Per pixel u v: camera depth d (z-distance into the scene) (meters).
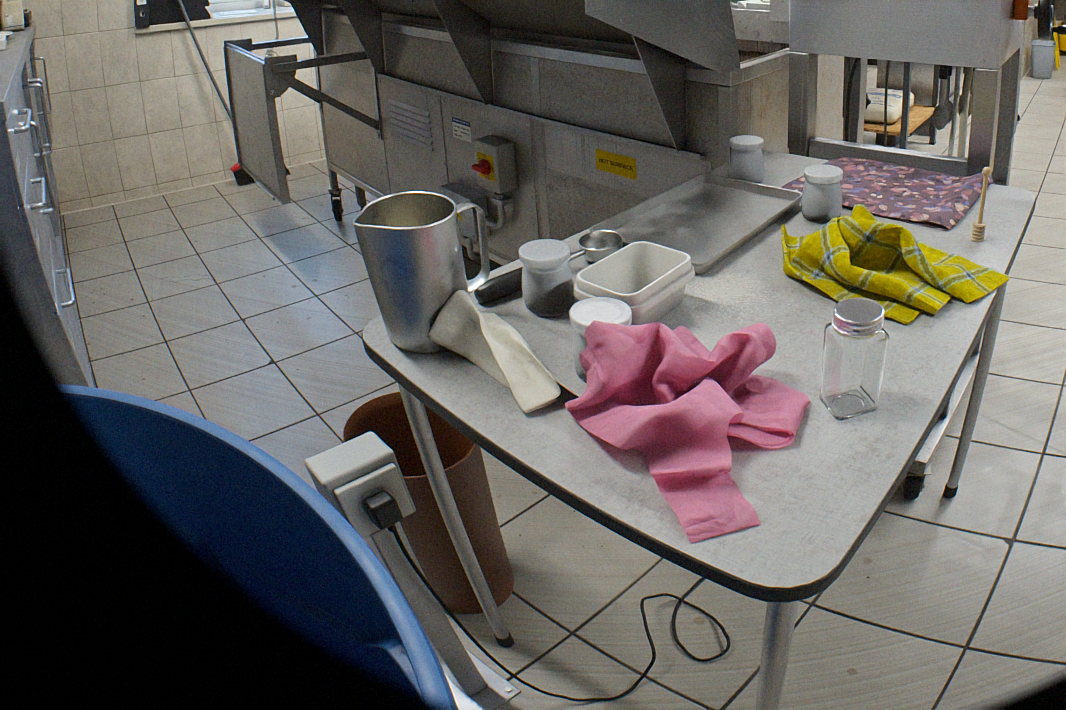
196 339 1.383
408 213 0.663
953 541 0.944
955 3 1.170
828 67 1.677
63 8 1.917
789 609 0.353
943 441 1.275
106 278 1.515
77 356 0.762
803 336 0.660
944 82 1.531
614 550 0.971
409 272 0.575
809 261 0.801
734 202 1.050
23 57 1.146
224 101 2.603
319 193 2.696
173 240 1.943
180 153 2.448
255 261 1.952
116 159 2.137
